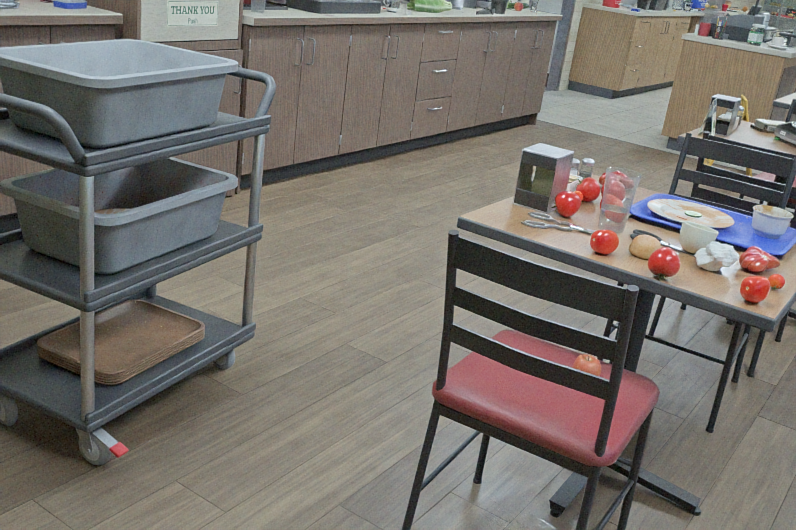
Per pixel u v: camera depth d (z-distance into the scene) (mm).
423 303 3429
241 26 4090
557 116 7669
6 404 2266
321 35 4559
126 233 2111
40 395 2199
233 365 2773
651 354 3253
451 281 1720
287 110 4519
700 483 2478
